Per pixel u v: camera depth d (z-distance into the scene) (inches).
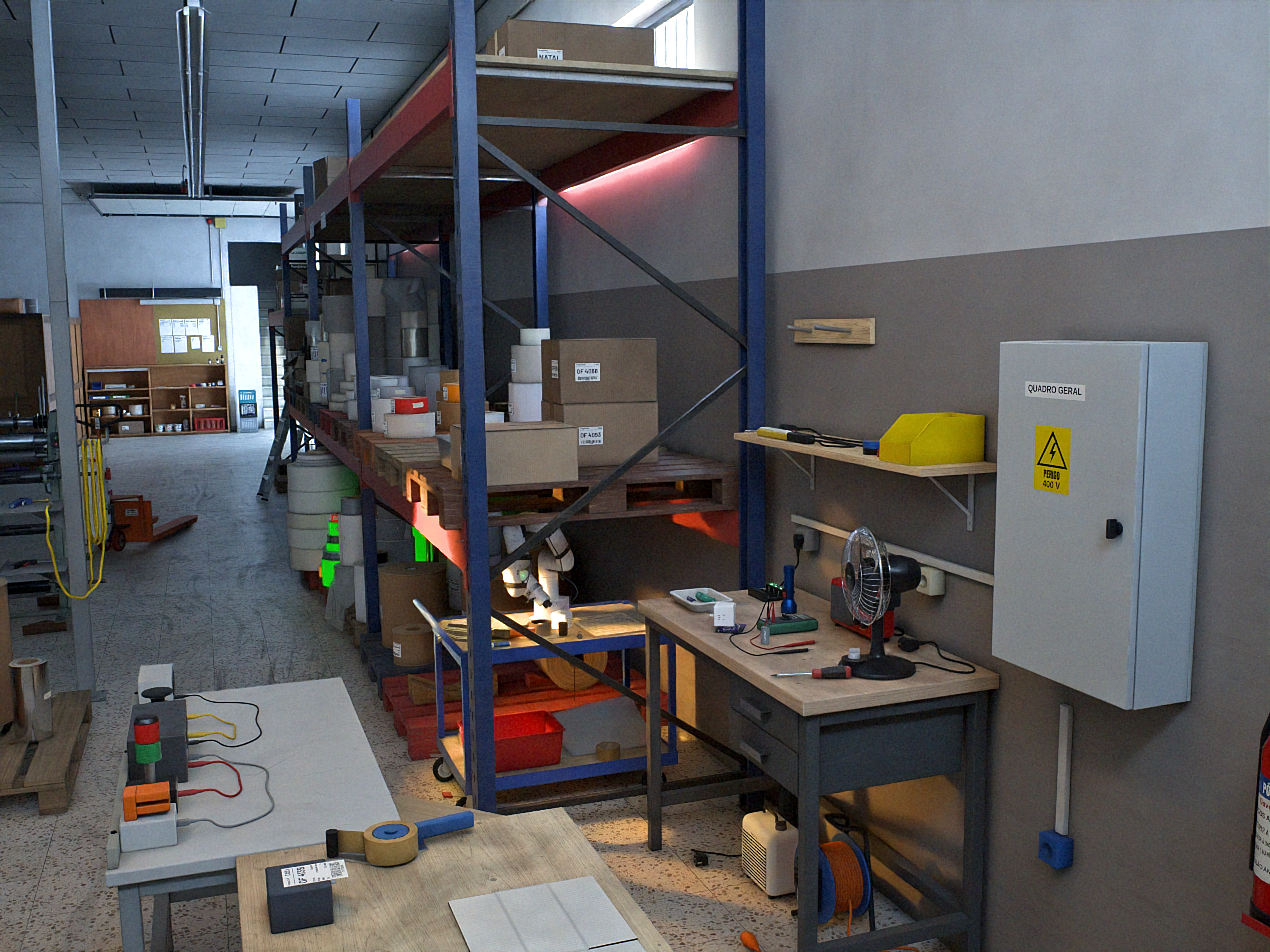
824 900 137.81
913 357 137.10
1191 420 96.84
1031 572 108.45
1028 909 122.52
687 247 197.88
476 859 93.37
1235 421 94.47
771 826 150.34
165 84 417.29
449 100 151.12
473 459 153.95
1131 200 103.69
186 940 140.27
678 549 209.18
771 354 171.09
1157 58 99.84
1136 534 96.16
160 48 364.14
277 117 487.79
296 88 428.90
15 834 170.26
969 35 123.77
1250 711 94.54
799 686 121.62
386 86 428.46
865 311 146.39
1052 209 113.39
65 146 551.88
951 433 123.13
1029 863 122.00
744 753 132.02
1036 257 115.98
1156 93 100.20
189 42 271.06
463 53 147.53
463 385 153.27
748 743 128.45
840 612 143.18
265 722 126.51
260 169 646.01
